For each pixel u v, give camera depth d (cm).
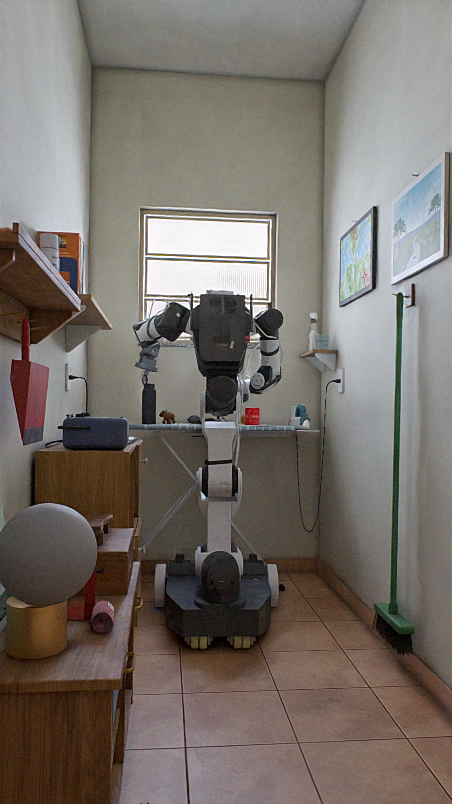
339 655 232.7
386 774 156.9
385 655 233.3
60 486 200.8
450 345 192.6
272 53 325.9
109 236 341.6
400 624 211.8
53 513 117.2
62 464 200.8
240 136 349.1
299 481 352.1
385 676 214.8
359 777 155.5
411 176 225.4
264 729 178.2
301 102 352.7
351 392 294.7
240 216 354.5
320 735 175.3
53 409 239.5
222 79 348.1
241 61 333.9
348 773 157.1
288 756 164.5
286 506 351.3
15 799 110.1
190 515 345.8
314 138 353.4
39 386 165.4
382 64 257.8
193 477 320.5
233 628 233.4
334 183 330.1
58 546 113.0
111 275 341.7
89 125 334.8
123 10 292.1
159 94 344.6
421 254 210.9
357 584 281.5
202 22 300.5
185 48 322.4
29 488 198.9
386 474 246.7
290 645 241.9
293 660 227.5
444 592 194.3
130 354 342.7
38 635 118.7
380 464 253.7
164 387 344.5
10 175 169.4
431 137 208.6
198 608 234.0
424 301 212.5
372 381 265.0
